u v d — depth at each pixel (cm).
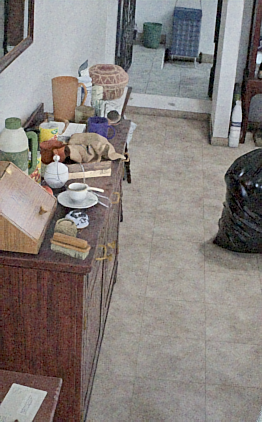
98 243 201.4
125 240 374.4
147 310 314.9
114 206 281.0
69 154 251.6
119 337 294.5
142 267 349.8
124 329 300.1
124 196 425.5
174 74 637.5
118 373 272.2
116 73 389.4
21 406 149.3
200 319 311.1
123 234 380.5
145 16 747.7
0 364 208.7
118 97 394.3
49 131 255.9
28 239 187.3
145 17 748.3
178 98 566.9
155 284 335.9
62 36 345.5
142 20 750.2
